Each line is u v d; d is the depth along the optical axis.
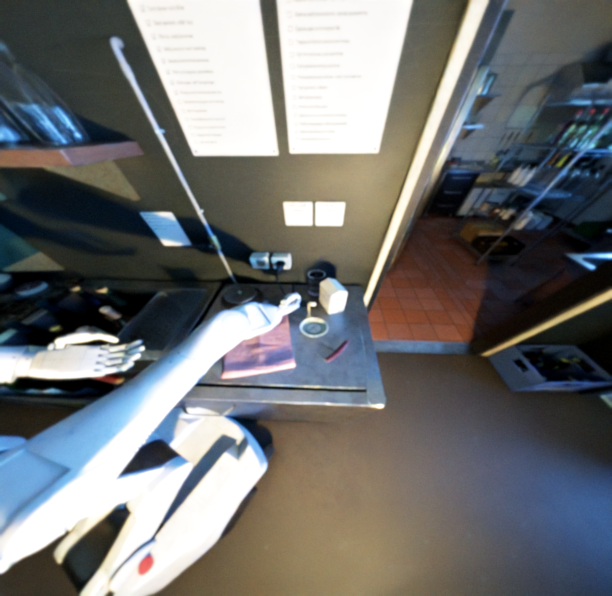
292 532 0.896
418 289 2.171
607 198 2.896
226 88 0.411
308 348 0.651
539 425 1.202
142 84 0.412
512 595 0.774
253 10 0.334
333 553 0.852
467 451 1.111
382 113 0.433
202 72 0.394
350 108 0.428
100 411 0.250
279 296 0.845
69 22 0.352
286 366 0.591
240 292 0.779
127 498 0.520
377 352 1.588
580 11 2.191
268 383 0.565
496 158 3.237
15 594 0.783
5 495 0.182
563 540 0.874
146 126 0.469
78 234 0.740
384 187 0.561
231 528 0.861
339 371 0.591
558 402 1.299
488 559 0.838
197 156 0.515
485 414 1.249
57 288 0.896
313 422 1.223
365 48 0.362
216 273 0.891
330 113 0.436
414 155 0.486
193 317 0.758
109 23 0.351
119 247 0.785
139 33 0.359
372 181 0.549
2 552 0.167
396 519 0.923
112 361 0.440
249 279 0.916
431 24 0.339
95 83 0.413
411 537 0.883
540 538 0.879
